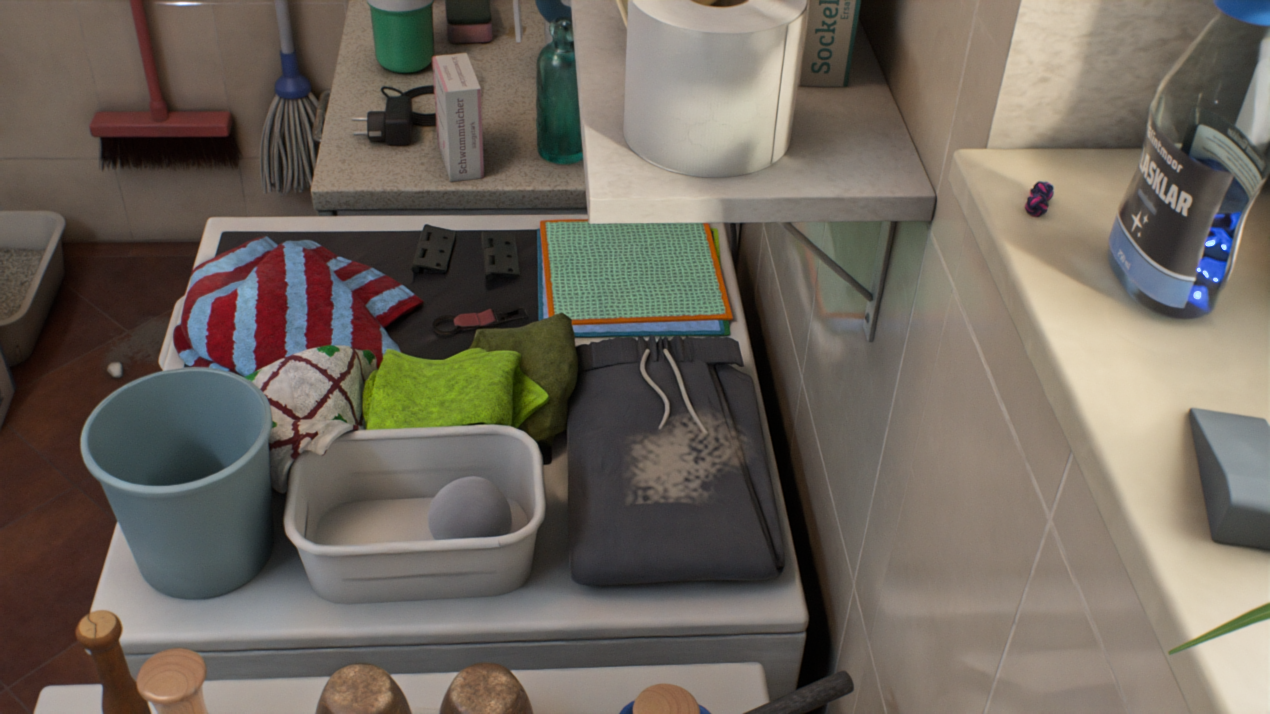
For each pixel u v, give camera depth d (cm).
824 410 118.3
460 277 144.3
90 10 257.9
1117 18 71.1
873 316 99.7
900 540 94.6
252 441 112.3
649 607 111.1
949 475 83.3
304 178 275.6
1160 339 62.7
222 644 107.7
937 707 86.6
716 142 83.7
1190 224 60.5
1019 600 71.7
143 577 111.4
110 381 257.1
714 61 80.2
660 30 80.3
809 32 92.3
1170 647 50.6
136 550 107.1
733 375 129.9
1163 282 62.4
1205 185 58.9
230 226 150.0
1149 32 71.8
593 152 87.2
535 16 188.8
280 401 115.3
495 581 109.9
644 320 138.8
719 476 118.3
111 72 266.3
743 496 117.1
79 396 253.5
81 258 286.3
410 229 150.9
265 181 276.8
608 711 102.6
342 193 154.1
